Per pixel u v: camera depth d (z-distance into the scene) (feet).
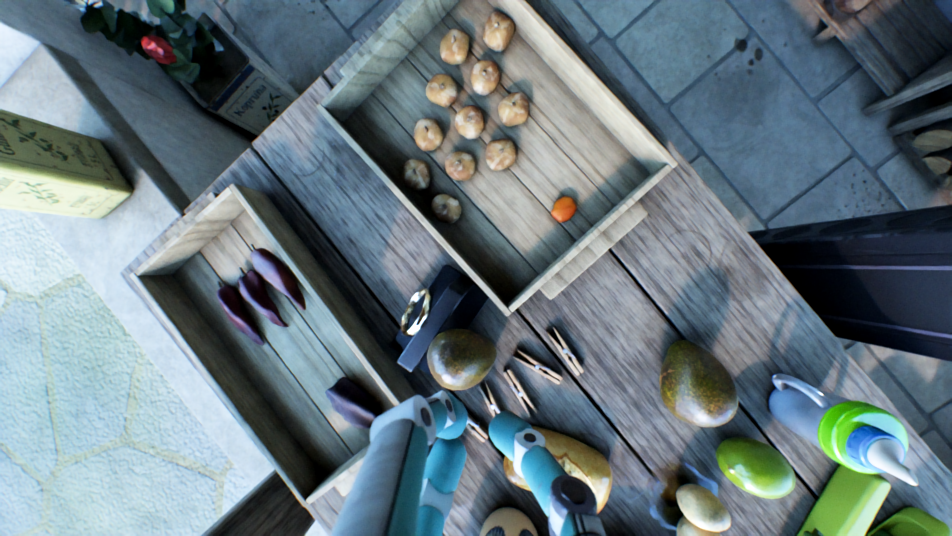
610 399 1.138
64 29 2.077
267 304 1.159
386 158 1.137
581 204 1.087
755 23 3.345
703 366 0.926
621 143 1.066
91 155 1.714
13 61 1.835
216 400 1.852
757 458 0.954
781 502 1.106
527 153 1.094
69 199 1.630
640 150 1.007
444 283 1.158
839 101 3.314
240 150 3.024
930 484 1.061
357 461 1.077
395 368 1.178
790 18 3.314
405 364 1.023
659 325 1.111
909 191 3.298
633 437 1.138
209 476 4.184
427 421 0.257
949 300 1.093
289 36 3.780
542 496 0.290
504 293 1.125
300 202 1.202
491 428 0.403
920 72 2.992
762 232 1.944
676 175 1.081
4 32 1.731
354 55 1.046
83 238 1.873
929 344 1.209
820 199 3.375
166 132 2.233
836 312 1.509
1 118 1.436
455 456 0.373
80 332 4.230
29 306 4.280
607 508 1.159
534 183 1.097
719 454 1.043
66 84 1.833
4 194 1.434
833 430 0.854
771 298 1.074
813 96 3.335
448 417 0.326
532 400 1.163
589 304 1.128
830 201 3.368
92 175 1.654
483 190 1.113
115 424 4.253
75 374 4.269
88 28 2.176
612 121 1.012
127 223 1.844
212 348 1.174
